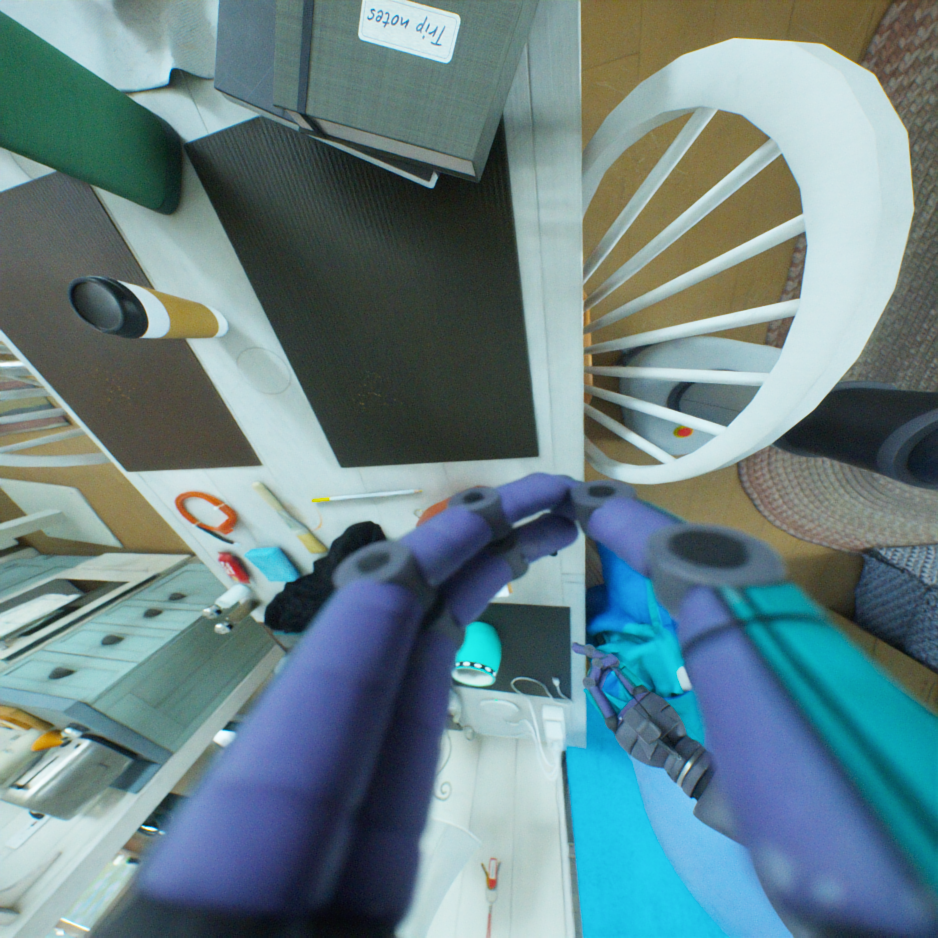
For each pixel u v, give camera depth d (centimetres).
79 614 140.9
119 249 33.0
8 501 198.1
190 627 133.2
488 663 50.5
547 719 70.5
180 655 128.4
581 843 88.8
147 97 26.1
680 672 42.9
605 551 55.2
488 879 82.5
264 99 22.1
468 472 41.2
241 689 149.8
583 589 49.7
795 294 79.3
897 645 117.0
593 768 104.7
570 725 76.9
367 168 26.1
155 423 45.5
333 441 41.9
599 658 28.7
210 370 39.4
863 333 15.8
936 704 106.9
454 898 81.7
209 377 40.0
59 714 99.2
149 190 27.4
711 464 25.5
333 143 23.2
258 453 45.6
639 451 109.6
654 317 87.6
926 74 58.9
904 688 115.9
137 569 173.6
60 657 122.8
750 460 104.1
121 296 25.7
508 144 24.0
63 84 20.6
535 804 97.5
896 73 59.5
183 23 22.9
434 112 19.2
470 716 84.2
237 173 27.7
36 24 24.8
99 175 24.6
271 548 56.1
